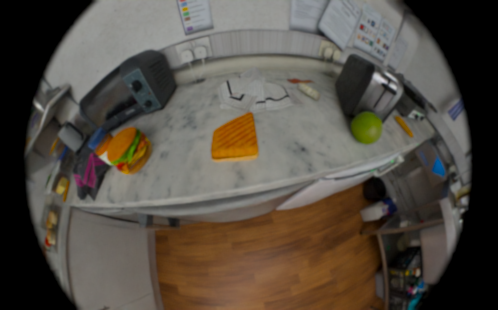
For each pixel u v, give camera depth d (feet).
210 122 0.920
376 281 1.451
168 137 0.870
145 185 0.651
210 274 2.375
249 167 0.688
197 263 2.525
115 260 1.134
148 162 0.750
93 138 0.479
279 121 0.885
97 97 0.596
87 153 0.722
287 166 0.679
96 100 0.610
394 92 0.398
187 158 0.745
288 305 1.797
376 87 0.526
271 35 1.046
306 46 1.167
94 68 0.591
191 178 0.668
